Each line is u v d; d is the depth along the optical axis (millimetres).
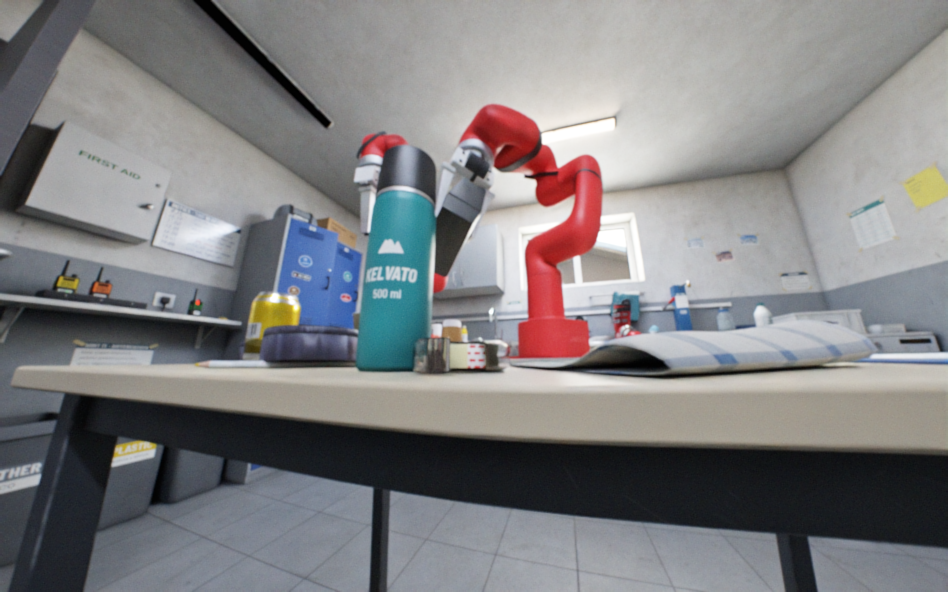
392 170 256
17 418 906
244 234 1796
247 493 1256
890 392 77
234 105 1546
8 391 909
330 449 169
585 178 498
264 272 1654
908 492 96
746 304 2028
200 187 1550
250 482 1373
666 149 1983
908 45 1209
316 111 1581
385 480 155
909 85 1289
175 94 1433
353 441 166
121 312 1090
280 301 368
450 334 601
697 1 1093
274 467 178
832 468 104
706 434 88
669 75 1425
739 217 2169
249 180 1837
